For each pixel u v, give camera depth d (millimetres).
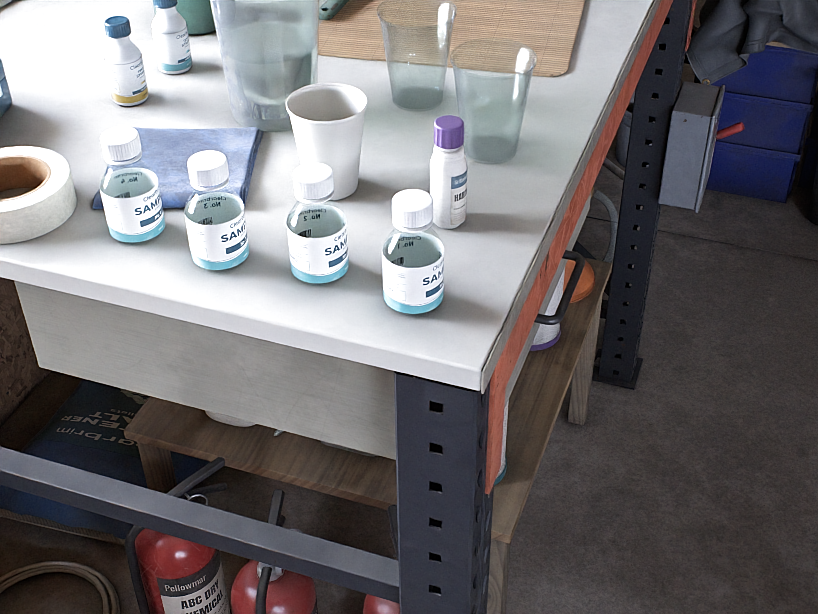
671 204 2230
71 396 2454
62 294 1208
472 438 972
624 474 2366
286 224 983
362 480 1797
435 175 1034
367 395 1137
